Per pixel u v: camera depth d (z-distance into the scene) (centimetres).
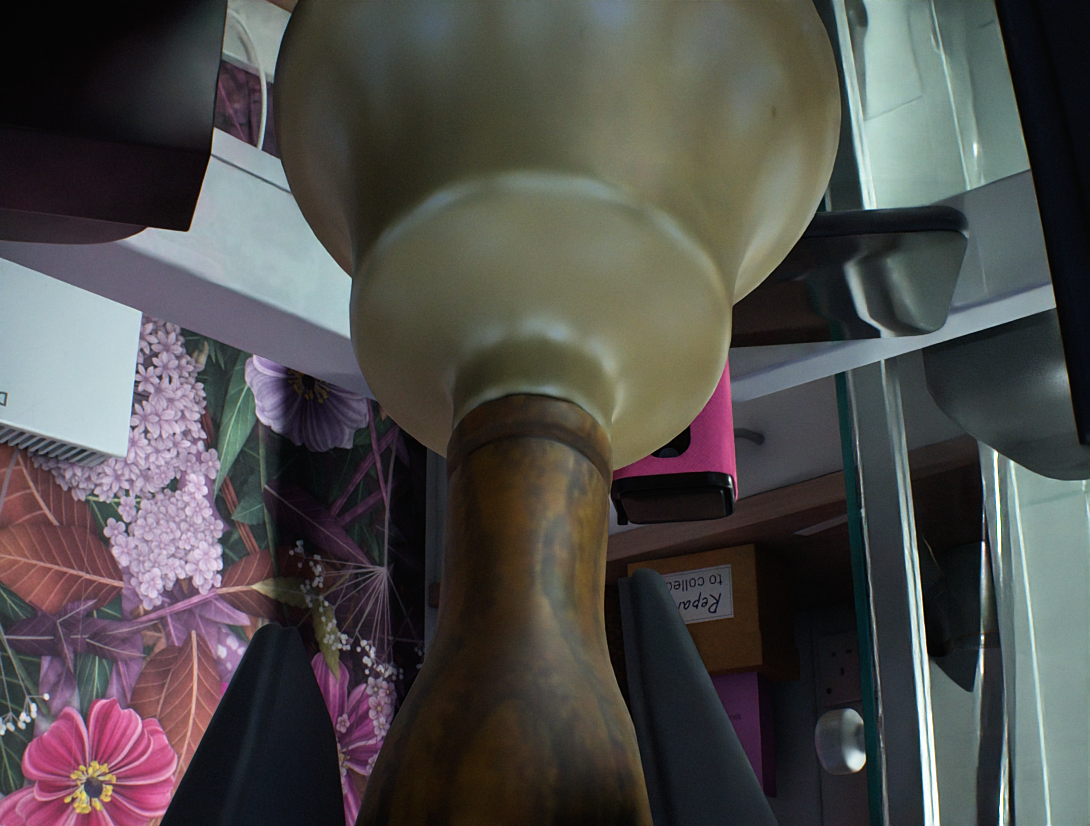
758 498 127.6
